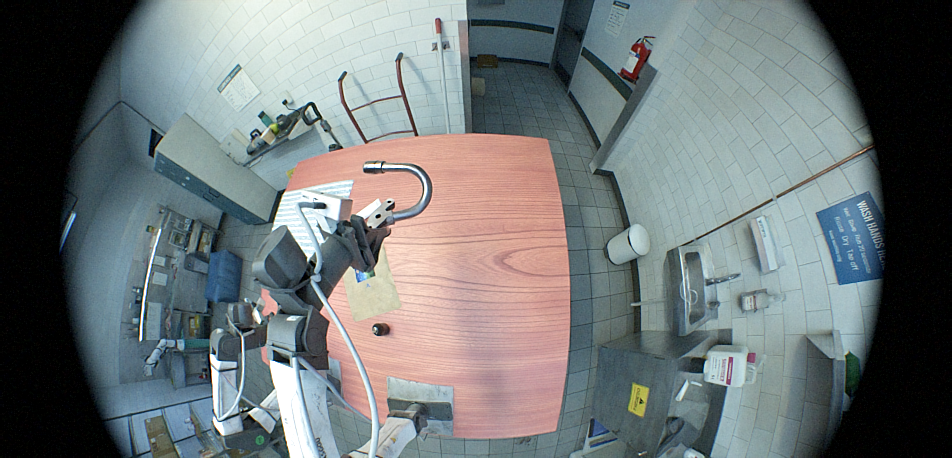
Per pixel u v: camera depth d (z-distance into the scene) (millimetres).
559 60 2195
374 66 732
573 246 1511
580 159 1794
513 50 2333
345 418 1029
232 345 148
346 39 496
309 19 281
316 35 390
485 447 986
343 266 242
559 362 487
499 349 511
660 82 565
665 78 517
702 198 595
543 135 1895
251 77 371
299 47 403
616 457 559
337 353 497
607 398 811
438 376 486
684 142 647
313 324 160
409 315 546
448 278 578
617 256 1337
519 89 2220
